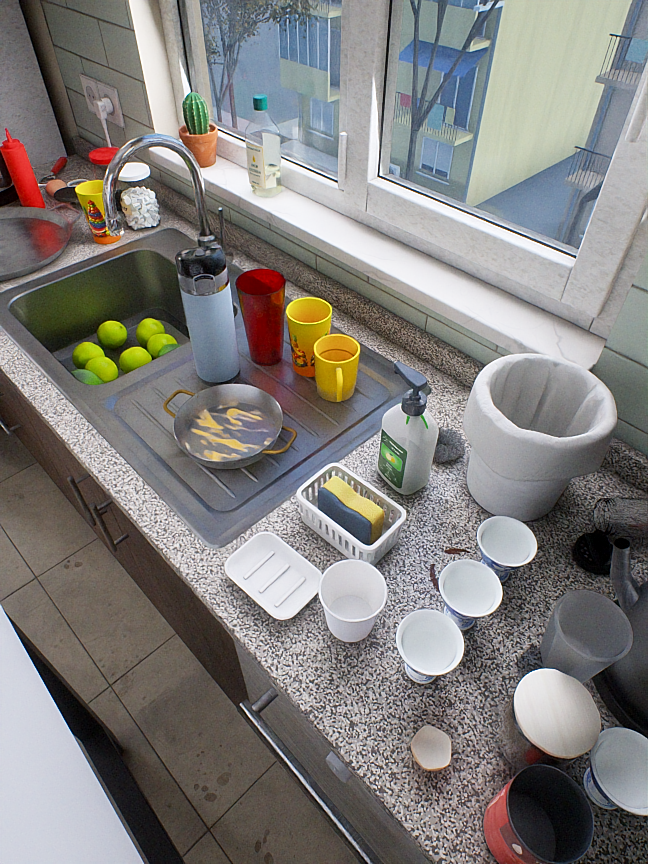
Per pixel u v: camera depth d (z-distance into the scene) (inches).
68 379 41.36
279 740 33.28
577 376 30.98
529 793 23.33
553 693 22.42
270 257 50.97
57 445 52.87
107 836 19.88
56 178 65.26
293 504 33.92
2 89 63.09
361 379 41.90
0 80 62.53
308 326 38.25
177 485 34.74
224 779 55.04
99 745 49.02
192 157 44.39
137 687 60.88
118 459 36.27
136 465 35.73
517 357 31.55
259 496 34.20
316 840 51.75
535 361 31.56
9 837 11.20
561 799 21.61
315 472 35.41
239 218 52.95
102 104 58.06
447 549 31.85
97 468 35.75
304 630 28.59
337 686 26.73
